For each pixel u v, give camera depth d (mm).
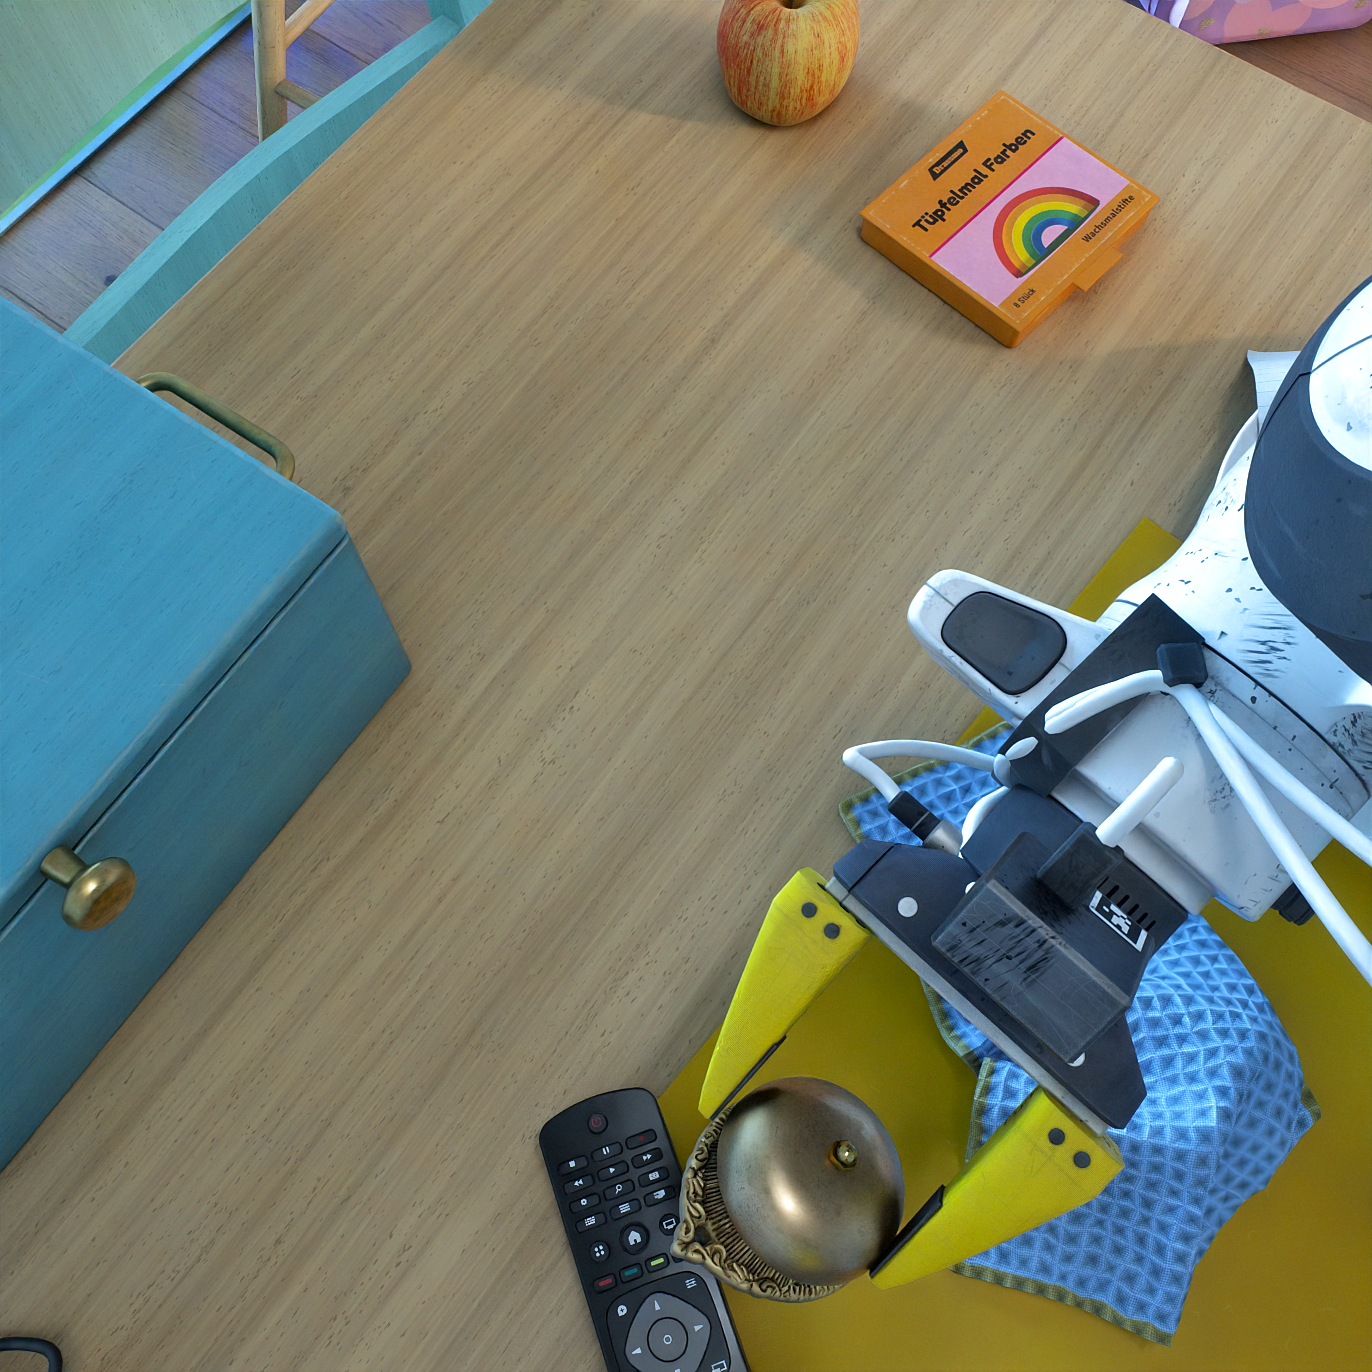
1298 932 585
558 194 736
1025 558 654
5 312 530
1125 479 670
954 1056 566
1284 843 324
